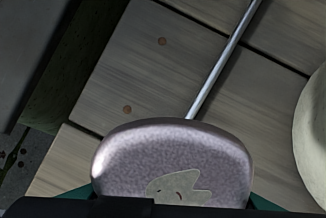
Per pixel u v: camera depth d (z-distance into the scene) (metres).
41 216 0.078
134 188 0.179
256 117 0.377
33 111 0.471
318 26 0.388
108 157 0.175
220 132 0.182
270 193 0.373
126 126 0.180
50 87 0.472
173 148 0.176
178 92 0.372
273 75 0.381
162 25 0.375
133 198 0.086
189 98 0.373
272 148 0.376
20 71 0.384
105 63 0.368
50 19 0.385
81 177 0.359
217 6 0.381
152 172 0.178
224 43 0.379
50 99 0.491
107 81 0.367
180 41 0.376
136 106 0.368
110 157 0.175
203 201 0.181
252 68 0.380
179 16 0.377
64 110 0.566
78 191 0.185
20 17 0.383
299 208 0.374
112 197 0.085
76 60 0.515
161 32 0.375
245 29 0.381
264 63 0.381
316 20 0.388
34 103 0.453
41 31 0.384
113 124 0.365
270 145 0.376
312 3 0.389
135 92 0.369
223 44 0.379
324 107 0.300
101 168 0.176
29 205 0.080
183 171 0.177
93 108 0.365
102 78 0.367
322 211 0.376
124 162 0.176
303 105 0.350
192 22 0.378
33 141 1.188
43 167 0.357
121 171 0.177
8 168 1.176
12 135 1.184
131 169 0.177
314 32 0.387
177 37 0.376
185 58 0.375
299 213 0.089
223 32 0.382
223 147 0.177
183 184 0.179
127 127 0.177
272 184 0.374
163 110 0.370
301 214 0.088
